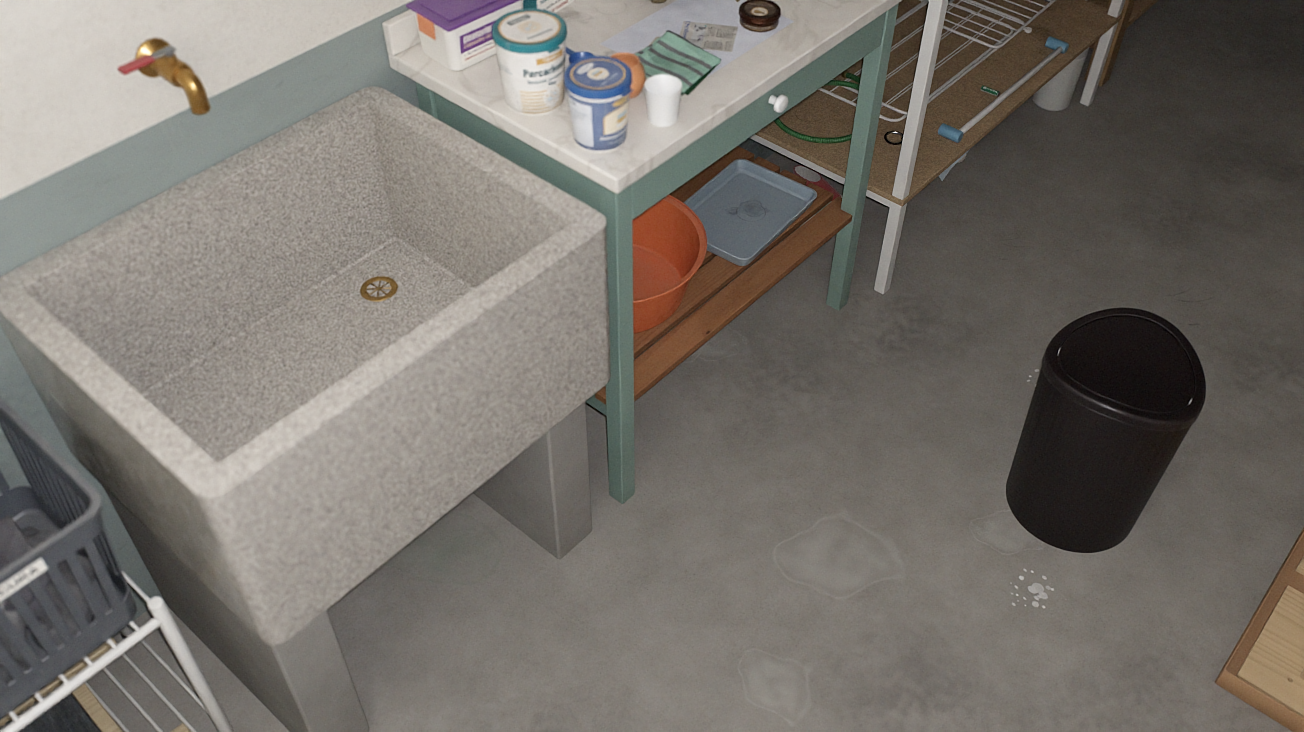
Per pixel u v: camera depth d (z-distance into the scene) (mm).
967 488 2475
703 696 2127
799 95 2166
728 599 2273
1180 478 2501
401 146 1993
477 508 2420
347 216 2074
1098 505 2239
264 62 1840
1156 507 2445
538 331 1755
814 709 2112
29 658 1584
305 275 2064
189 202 1798
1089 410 2085
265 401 1900
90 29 1594
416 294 2086
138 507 1722
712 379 2689
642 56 1981
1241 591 2301
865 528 2397
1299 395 2679
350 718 1996
